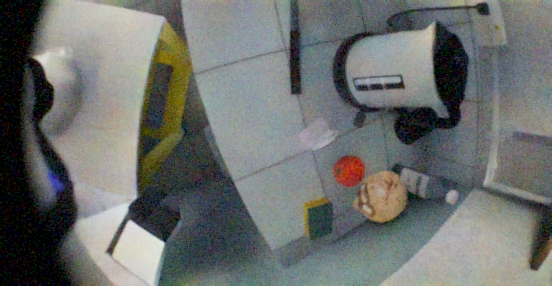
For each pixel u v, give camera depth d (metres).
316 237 0.404
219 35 0.287
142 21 0.251
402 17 0.499
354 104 0.422
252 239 0.523
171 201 0.060
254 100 0.335
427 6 0.454
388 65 0.303
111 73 0.231
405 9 0.503
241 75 0.317
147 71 0.277
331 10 0.387
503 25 0.309
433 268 0.323
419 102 0.302
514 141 0.372
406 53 0.276
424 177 0.450
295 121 0.381
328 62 0.401
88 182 0.205
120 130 0.255
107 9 0.196
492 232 0.340
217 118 0.305
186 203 0.762
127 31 0.237
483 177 0.475
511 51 0.322
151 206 0.052
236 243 0.509
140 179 0.304
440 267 0.318
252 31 0.315
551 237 0.162
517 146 0.367
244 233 0.552
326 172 0.432
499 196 0.431
